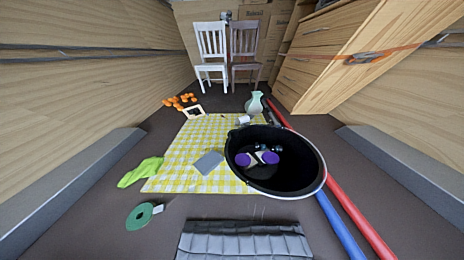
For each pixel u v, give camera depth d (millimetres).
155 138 714
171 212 378
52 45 440
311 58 647
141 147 648
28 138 397
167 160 562
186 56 1793
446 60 411
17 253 300
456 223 324
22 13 389
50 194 367
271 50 1504
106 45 649
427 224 333
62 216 378
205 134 731
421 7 351
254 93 742
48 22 445
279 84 1090
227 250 287
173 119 913
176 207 390
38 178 417
